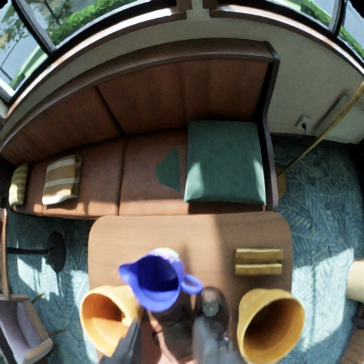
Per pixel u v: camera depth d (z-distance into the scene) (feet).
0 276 1.465
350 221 2.643
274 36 1.220
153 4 1.198
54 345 2.864
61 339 3.134
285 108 2.459
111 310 0.995
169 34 1.441
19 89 1.653
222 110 2.037
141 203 2.319
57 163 2.620
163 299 0.875
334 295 2.256
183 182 2.310
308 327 2.252
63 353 2.951
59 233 4.091
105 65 1.632
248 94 1.752
